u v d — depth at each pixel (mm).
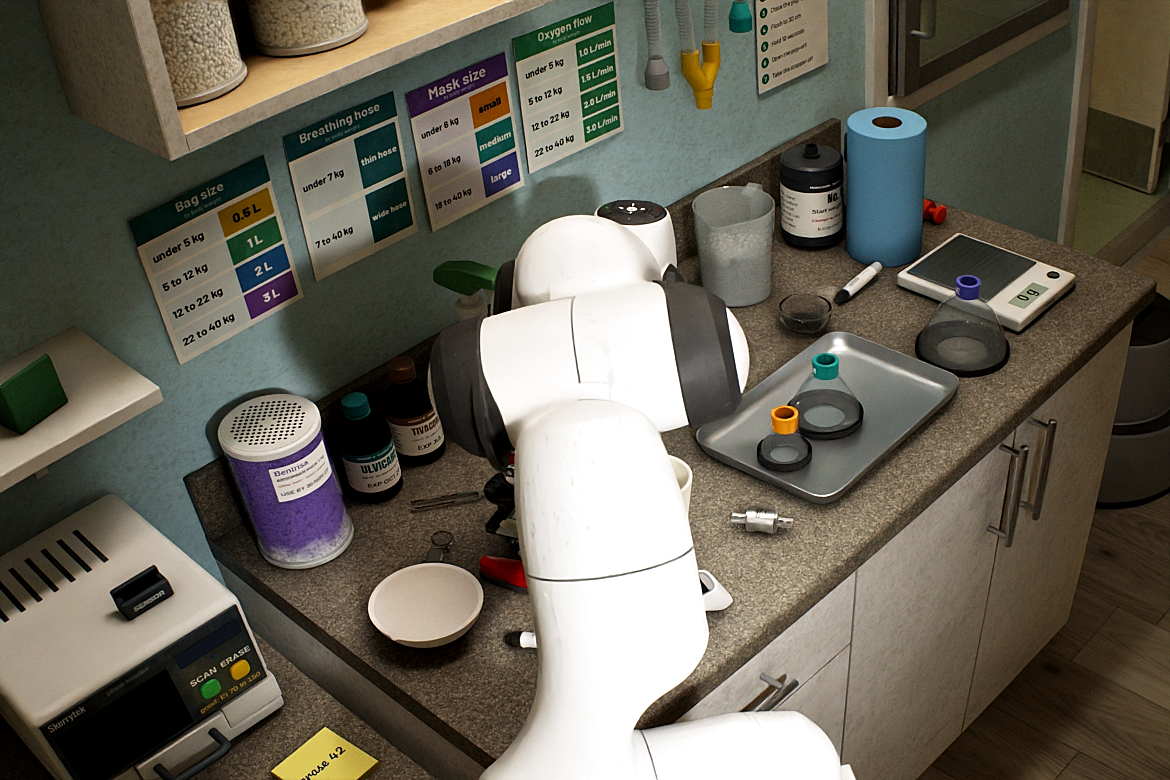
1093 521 2700
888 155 1805
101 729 1173
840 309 1848
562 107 1690
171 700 1223
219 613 1228
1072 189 2914
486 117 1607
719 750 877
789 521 1488
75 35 1114
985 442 1604
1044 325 1776
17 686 1154
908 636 1774
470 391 904
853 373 1721
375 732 1321
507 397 899
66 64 1164
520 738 889
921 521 1628
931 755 2110
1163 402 2646
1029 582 2071
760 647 1397
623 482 832
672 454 1625
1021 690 2359
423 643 1355
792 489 1530
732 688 1452
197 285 1414
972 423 1621
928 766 2127
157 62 1049
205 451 1525
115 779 1214
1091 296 1824
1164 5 3400
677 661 848
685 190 1948
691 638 857
